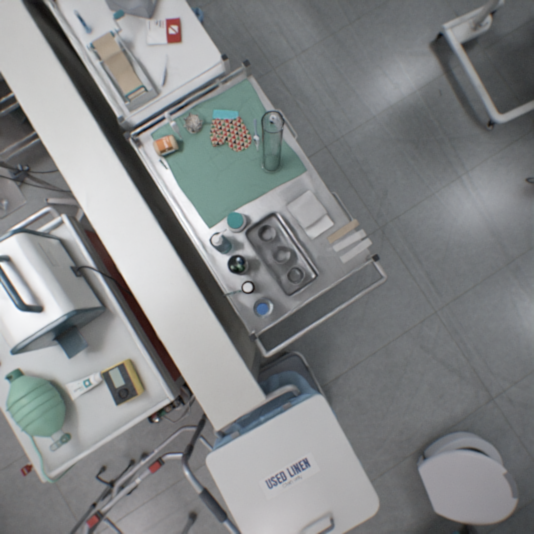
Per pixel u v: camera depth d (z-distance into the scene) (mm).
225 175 1223
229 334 1314
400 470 2009
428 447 2020
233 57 2205
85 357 1144
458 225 2124
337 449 1166
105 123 1514
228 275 1197
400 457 2015
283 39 2215
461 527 1985
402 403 2039
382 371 2054
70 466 1178
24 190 2132
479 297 2090
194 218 1212
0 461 2006
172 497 1994
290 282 1153
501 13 2235
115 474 2002
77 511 1986
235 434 1182
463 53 2102
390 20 2228
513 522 1988
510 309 2085
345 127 2170
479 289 2093
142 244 1103
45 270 969
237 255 1129
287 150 1230
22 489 1994
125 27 1330
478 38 2221
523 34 2224
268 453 1164
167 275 1096
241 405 1065
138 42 1326
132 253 1101
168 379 1145
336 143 2162
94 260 1157
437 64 2206
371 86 2192
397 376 2051
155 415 1392
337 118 2175
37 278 954
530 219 2128
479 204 2135
